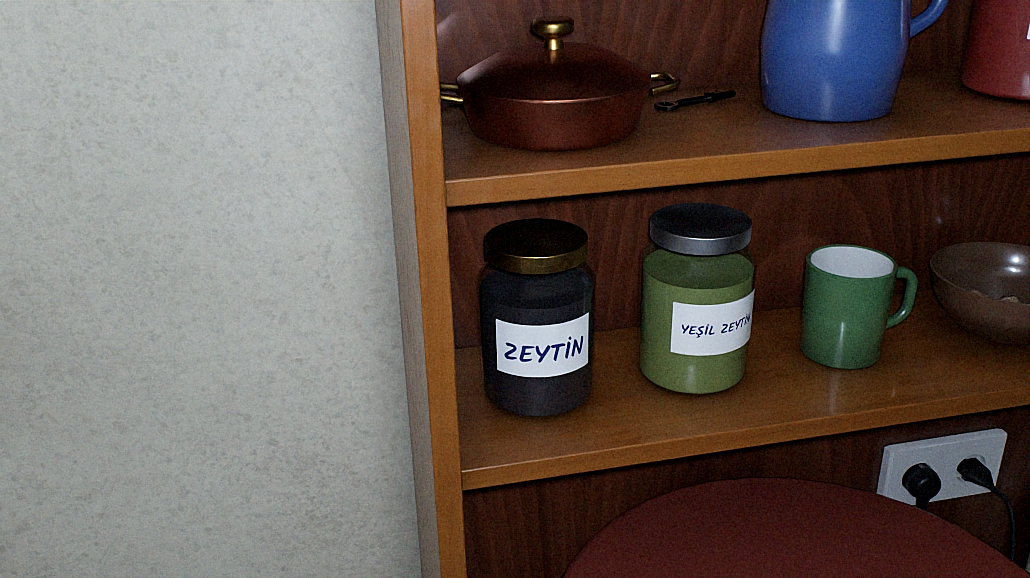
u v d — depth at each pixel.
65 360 0.861
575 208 0.892
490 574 1.054
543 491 1.022
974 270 0.980
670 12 0.834
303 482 0.969
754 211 0.936
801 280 0.981
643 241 0.923
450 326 0.680
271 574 1.007
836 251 0.900
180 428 0.914
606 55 0.713
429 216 0.642
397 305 0.910
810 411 0.812
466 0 0.792
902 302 0.905
